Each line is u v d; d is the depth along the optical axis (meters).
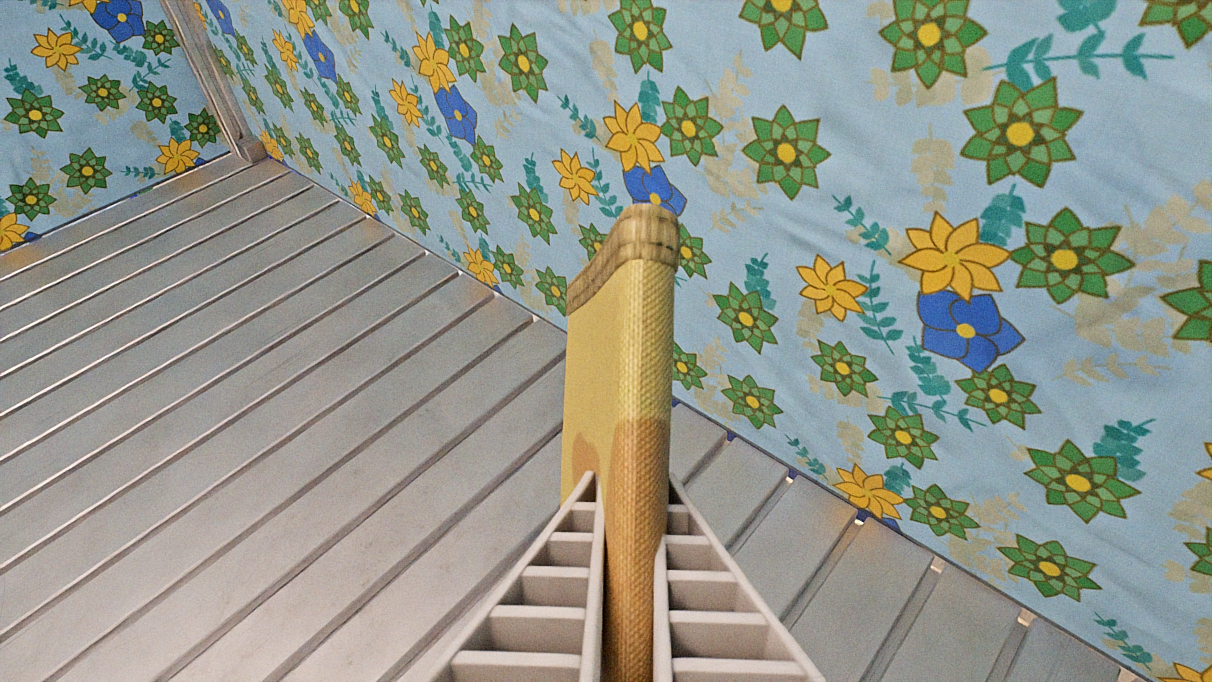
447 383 0.682
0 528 0.585
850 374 0.475
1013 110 0.316
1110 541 0.409
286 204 0.921
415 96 0.654
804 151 0.402
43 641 0.513
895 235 0.392
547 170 0.579
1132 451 0.369
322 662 0.490
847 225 0.410
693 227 0.499
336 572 0.538
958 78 0.324
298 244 0.854
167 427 0.654
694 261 0.519
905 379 0.445
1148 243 0.309
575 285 0.176
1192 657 0.416
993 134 0.328
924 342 0.420
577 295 0.173
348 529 0.573
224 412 0.664
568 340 0.189
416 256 0.825
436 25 0.571
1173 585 0.397
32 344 0.750
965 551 0.496
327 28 0.695
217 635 0.515
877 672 0.475
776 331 0.501
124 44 0.878
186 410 0.668
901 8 0.324
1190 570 0.385
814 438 0.539
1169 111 0.278
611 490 0.108
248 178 0.976
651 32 0.428
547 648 0.098
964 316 0.391
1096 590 0.436
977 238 0.361
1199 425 0.338
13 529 0.584
